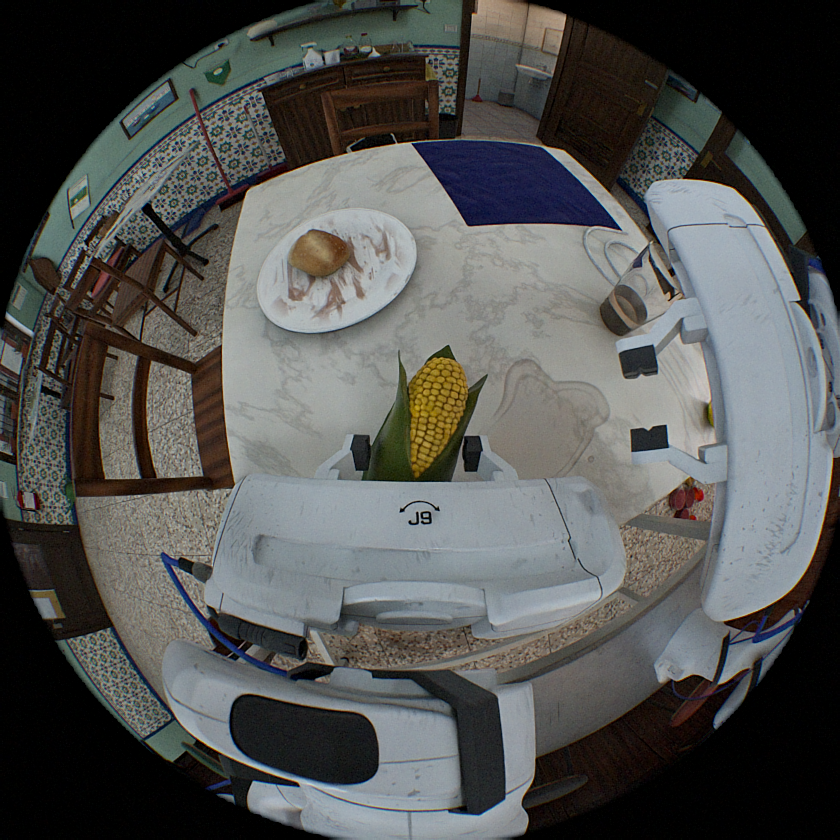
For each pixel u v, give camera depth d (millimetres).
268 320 283
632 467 253
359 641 864
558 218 312
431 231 303
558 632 858
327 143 1025
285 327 259
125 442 993
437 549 109
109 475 953
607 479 252
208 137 622
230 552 97
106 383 1063
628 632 264
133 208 435
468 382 269
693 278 61
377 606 86
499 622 82
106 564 823
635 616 284
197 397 568
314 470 255
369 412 264
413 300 284
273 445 259
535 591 82
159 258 732
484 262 294
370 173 331
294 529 113
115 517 907
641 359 89
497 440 260
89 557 800
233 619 81
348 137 537
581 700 237
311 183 330
